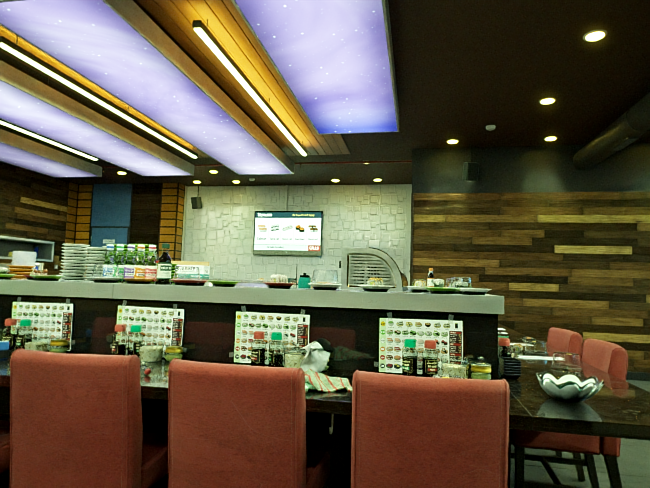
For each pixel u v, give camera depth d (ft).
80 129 17.126
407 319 6.286
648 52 12.315
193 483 4.611
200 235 31.413
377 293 6.357
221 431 4.496
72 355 4.904
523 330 20.054
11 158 21.760
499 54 12.644
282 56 11.106
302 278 8.645
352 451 4.397
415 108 16.668
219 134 17.209
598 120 17.314
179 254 31.045
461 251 20.829
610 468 6.835
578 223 20.006
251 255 30.697
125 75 12.420
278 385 4.425
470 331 6.155
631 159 19.802
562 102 15.751
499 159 20.811
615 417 4.423
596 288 19.650
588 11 10.586
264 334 6.494
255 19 9.571
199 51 12.871
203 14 11.069
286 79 12.360
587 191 20.023
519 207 20.503
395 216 29.123
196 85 12.871
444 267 20.883
